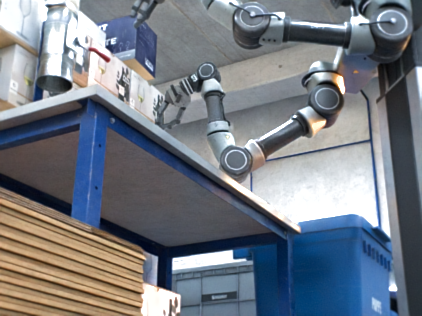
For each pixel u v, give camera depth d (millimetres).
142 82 2836
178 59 6431
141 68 2953
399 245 1926
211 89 2192
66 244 998
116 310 1075
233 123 7117
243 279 3063
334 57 5932
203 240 2509
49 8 2241
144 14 1920
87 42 2534
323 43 1824
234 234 2430
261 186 6667
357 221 2380
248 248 2599
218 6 1831
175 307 1924
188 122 7433
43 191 2027
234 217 2244
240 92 6392
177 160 1759
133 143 1690
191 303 3155
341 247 2378
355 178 6193
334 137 6453
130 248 1144
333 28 1804
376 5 1815
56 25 2195
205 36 6065
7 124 1595
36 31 2280
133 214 2227
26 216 939
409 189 1902
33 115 1549
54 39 2174
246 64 6403
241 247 2444
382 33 1765
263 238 2400
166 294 1894
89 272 1032
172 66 6554
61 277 973
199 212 2199
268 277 2483
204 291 3143
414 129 1911
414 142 1903
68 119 1517
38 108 1525
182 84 2233
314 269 2403
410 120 1936
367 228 2427
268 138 2140
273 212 2214
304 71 6040
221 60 6439
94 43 2575
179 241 2525
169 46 6220
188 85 2230
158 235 2454
